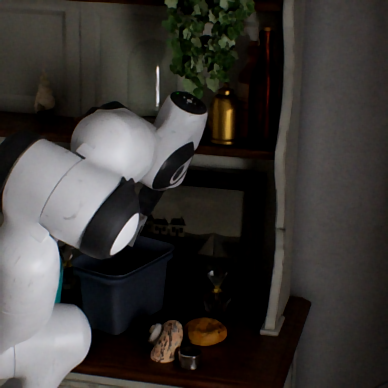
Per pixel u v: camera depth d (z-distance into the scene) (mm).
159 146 1747
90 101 2227
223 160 2205
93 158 1419
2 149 1386
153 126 1778
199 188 2215
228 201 2204
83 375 1980
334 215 2218
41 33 2216
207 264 2234
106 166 1419
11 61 2252
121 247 1395
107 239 1362
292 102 2021
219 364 1960
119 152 1428
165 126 1767
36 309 1439
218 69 1956
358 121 2145
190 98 1811
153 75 2185
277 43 2095
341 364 2318
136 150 1452
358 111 2139
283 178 2024
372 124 2140
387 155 2152
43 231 1386
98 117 1438
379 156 2157
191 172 2195
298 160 2200
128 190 1397
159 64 2175
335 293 2271
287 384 2229
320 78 2137
